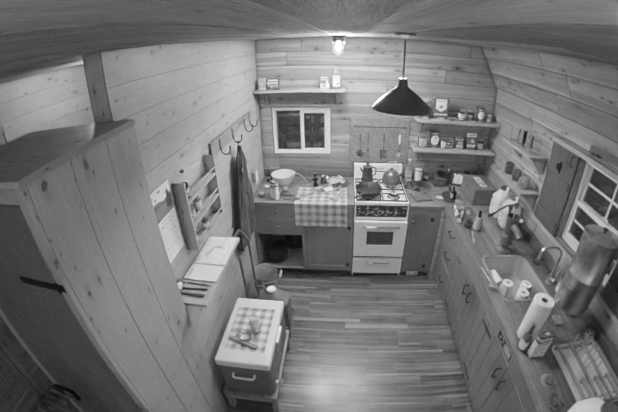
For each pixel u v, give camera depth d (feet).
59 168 2.382
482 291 6.611
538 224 7.149
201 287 5.348
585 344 4.459
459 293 8.062
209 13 1.363
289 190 10.448
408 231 10.040
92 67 3.190
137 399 3.395
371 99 10.140
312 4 1.269
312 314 9.617
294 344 8.594
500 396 5.068
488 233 8.087
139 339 3.598
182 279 5.517
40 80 6.328
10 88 5.405
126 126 3.341
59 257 2.386
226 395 6.550
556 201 6.437
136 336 3.540
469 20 1.600
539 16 0.977
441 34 3.926
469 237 7.957
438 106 9.620
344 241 10.406
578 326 4.998
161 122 4.696
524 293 6.169
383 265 10.695
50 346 3.096
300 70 9.846
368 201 9.760
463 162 10.905
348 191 10.418
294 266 11.138
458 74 9.481
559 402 3.640
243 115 8.914
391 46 9.277
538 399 3.867
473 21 1.623
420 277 10.996
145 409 3.529
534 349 4.484
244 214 8.500
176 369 4.484
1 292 2.707
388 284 10.748
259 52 9.631
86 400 3.814
